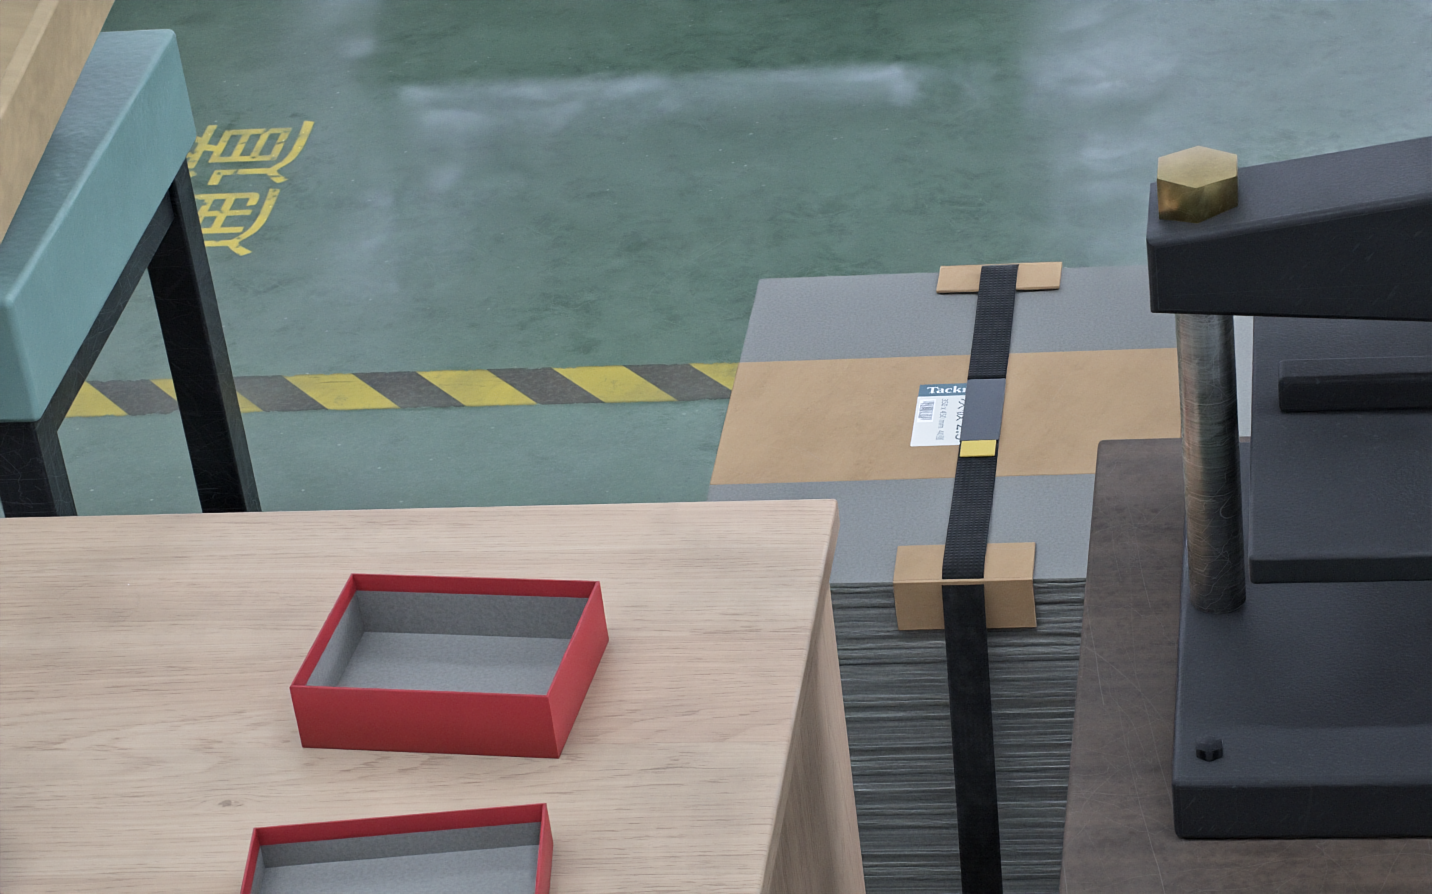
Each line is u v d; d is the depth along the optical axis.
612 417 3.648
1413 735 1.907
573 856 2.026
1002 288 2.900
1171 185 1.880
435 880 2.017
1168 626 2.086
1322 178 1.889
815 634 2.206
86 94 2.770
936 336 2.858
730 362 3.718
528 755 2.109
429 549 2.314
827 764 2.324
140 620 2.279
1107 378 2.775
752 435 2.758
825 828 2.309
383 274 3.961
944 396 2.776
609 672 2.176
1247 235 1.869
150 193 2.791
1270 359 2.001
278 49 4.497
